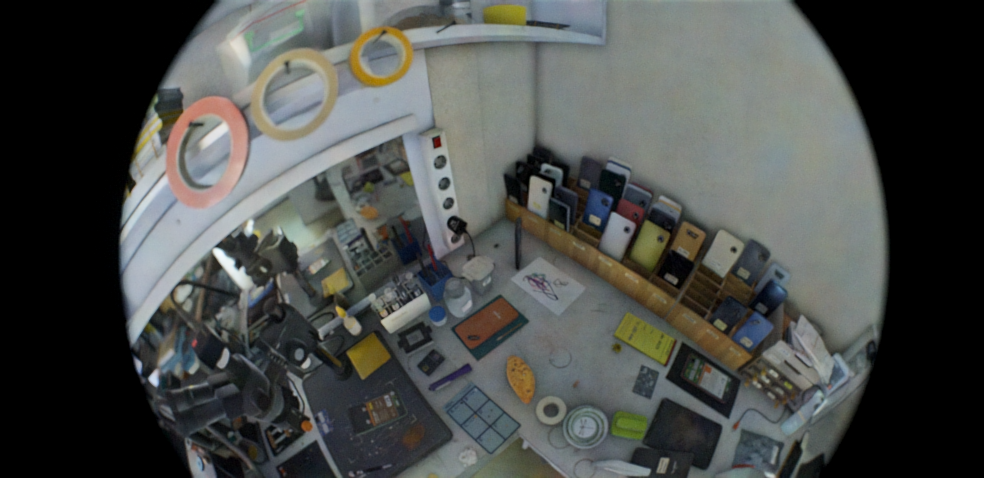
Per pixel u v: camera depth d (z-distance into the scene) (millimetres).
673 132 495
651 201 650
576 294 698
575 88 627
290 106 198
